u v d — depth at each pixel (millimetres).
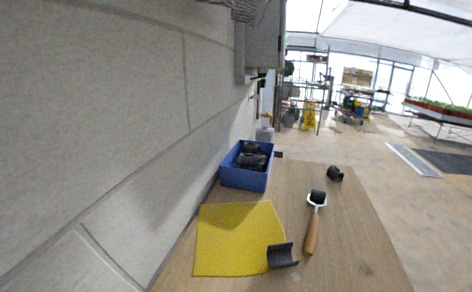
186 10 246
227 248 295
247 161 471
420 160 2105
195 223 351
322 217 364
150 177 231
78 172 121
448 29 1975
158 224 251
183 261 262
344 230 321
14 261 60
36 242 78
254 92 1028
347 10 2586
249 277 241
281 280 233
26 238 71
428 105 3089
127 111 177
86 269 118
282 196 443
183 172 327
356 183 479
